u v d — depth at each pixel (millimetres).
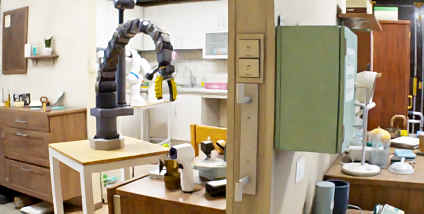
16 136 2924
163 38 1371
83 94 3068
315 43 906
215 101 6118
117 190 1217
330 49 892
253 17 962
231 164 1021
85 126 3071
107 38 5548
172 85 1348
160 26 1426
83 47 3030
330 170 1685
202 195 1176
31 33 3318
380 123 2797
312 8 1308
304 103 931
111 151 1726
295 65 932
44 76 3271
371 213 1460
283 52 942
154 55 6644
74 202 3242
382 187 1527
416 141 2139
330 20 1622
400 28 2666
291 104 945
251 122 980
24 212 2972
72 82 3115
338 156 1990
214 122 6123
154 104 5234
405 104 2702
